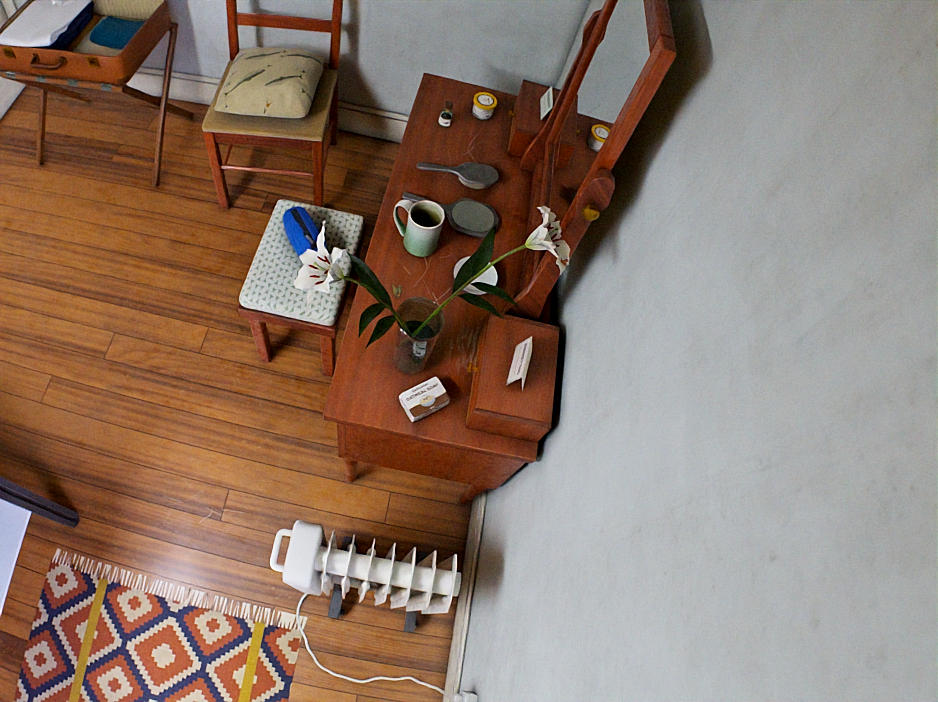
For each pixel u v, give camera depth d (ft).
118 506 5.432
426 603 3.932
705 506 1.921
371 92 7.620
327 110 6.360
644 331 2.828
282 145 6.295
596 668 2.400
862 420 1.279
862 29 1.457
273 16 6.090
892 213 1.286
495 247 4.788
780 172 1.855
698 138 2.593
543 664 3.058
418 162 4.903
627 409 2.828
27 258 6.361
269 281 5.332
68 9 5.599
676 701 1.730
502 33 6.544
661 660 1.906
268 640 5.203
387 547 5.874
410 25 6.599
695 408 2.161
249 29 6.824
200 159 7.536
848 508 1.254
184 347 6.344
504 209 4.990
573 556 3.063
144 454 5.729
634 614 2.211
